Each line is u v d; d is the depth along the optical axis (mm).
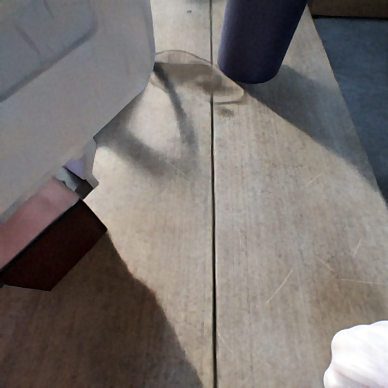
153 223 166
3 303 139
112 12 80
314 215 175
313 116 224
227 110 221
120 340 132
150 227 165
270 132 212
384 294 151
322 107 230
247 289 148
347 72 1568
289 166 195
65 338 132
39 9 64
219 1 321
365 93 1475
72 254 139
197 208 173
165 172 186
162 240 161
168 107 220
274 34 196
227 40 216
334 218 174
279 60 224
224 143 203
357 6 1794
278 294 148
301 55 270
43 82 73
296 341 136
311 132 214
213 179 190
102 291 144
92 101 94
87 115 96
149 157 192
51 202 115
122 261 153
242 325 139
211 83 238
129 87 109
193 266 153
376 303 148
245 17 190
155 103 222
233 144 203
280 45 207
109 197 174
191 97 228
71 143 97
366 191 187
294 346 135
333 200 182
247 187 183
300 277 153
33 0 62
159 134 204
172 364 128
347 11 1817
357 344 110
